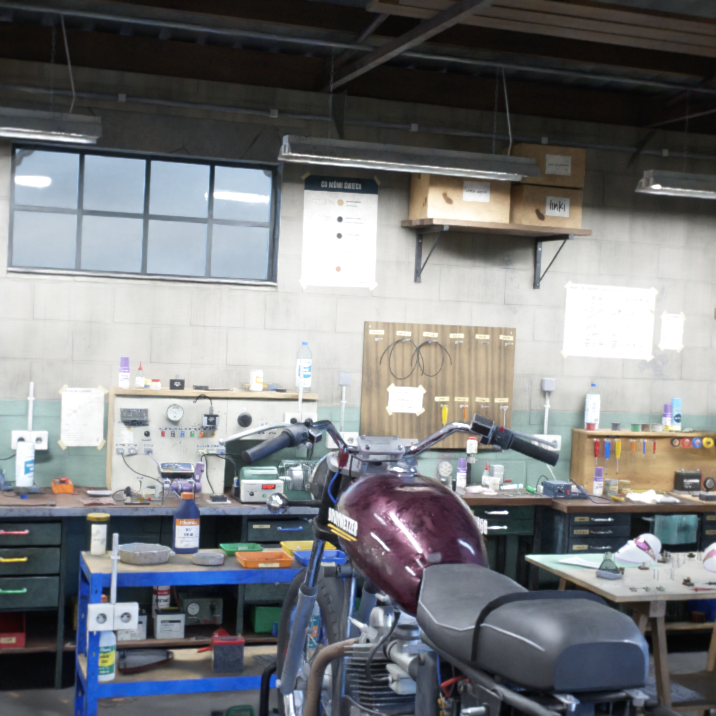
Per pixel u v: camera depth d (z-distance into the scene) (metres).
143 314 6.316
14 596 5.562
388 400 6.757
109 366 6.275
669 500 6.693
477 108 6.887
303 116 6.499
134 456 6.093
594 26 5.020
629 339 7.244
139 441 6.097
